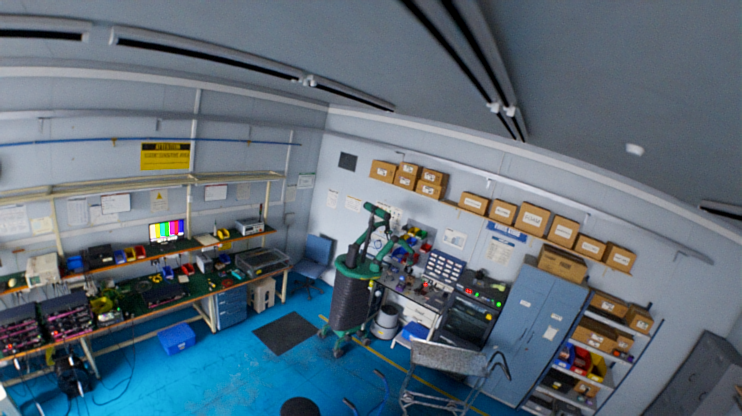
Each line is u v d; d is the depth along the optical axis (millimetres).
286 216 4312
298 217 4625
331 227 4594
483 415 2701
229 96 2859
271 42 1089
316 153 4443
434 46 812
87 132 1701
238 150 3250
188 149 2683
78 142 1655
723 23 157
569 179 2623
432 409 2724
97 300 1900
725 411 1114
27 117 1078
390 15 643
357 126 4026
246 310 3325
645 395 2210
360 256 3331
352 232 4365
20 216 1305
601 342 2222
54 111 1266
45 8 402
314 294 4422
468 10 444
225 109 2885
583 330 2336
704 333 1789
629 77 490
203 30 925
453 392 3011
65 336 1402
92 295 1980
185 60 1661
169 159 2531
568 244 2524
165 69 2120
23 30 405
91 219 1960
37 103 1205
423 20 485
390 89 1876
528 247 2979
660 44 305
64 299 1474
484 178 3158
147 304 2165
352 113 3981
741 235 1497
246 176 3143
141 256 2292
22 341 1059
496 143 2969
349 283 2995
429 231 3647
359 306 3239
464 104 1726
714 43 204
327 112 4295
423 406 2751
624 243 2355
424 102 2112
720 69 241
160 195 2572
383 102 2645
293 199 4382
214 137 2907
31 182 1348
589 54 488
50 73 1193
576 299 2346
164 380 2148
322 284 4762
